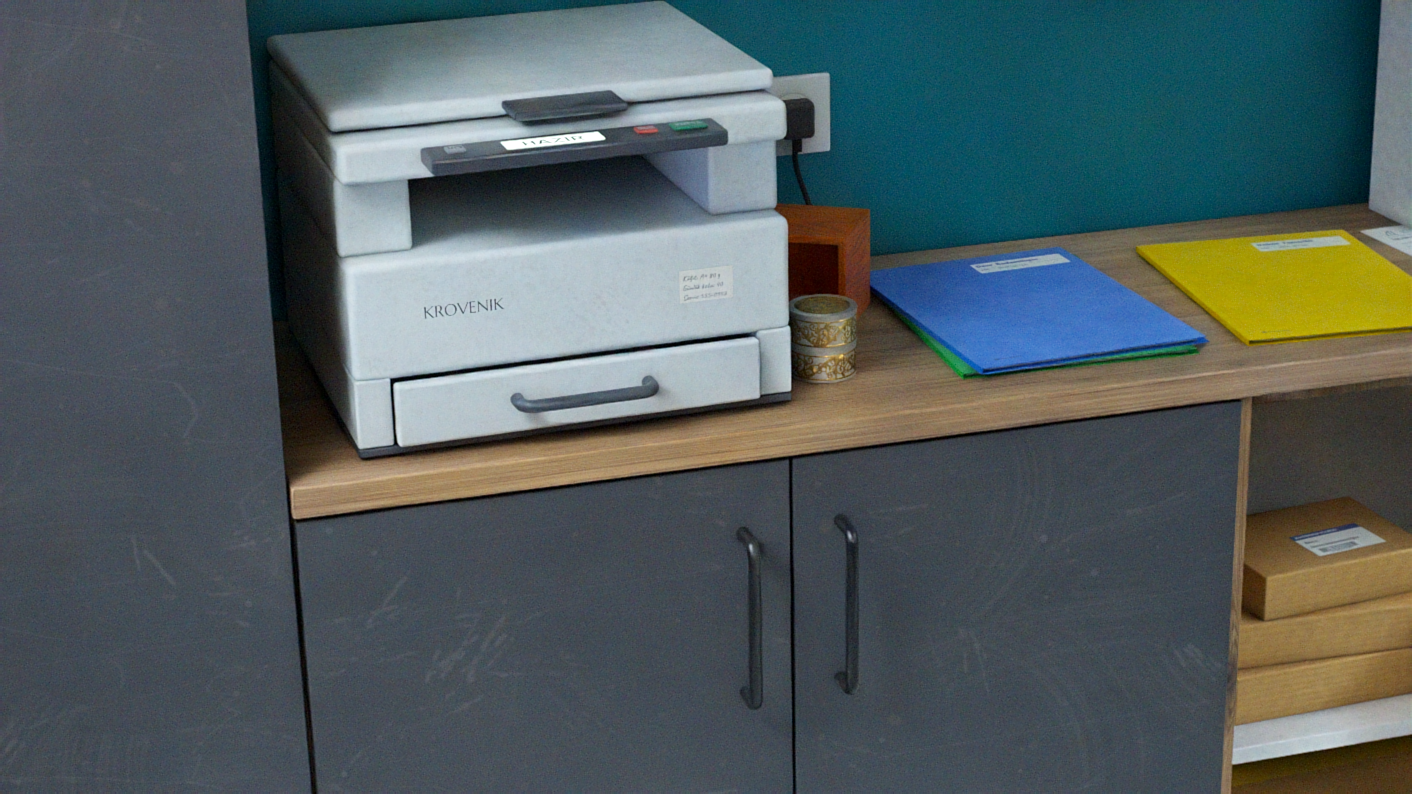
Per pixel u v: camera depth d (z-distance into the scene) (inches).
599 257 91.43
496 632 93.31
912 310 103.77
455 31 99.39
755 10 107.61
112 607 88.99
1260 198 117.08
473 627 93.00
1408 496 123.66
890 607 97.49
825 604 96.67
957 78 111.09
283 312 106.23
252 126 84.92
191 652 90.33
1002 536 97.83
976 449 96.30
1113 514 98.87
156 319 86.13
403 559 91.39
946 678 99.19
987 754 100.84
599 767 96.28
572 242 91.09
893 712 99.03
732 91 92.58
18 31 81.87
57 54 82.44
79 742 90.26
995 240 114.10
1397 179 114.77
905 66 110.26
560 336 91.94
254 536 89.58
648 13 101.62
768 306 94.07
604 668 94.99
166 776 91.59
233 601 90.14
